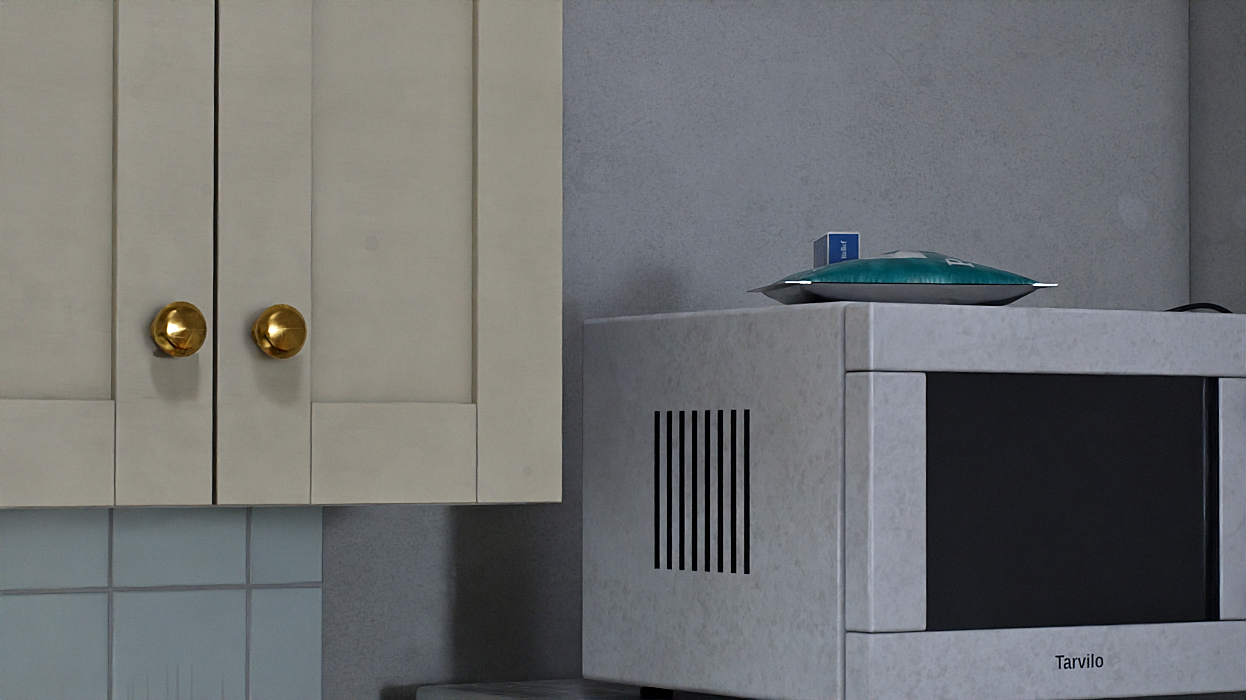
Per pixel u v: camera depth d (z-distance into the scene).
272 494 2.046
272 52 2.053
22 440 1.959
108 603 2.376
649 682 2.235
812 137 2.727
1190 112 2.948
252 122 2.045
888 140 2.769
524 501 2.143
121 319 1.995
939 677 2.042
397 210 2.107
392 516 2.508
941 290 2.190
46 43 1.982
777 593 2.103
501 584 2.558
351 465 2.076
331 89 2.084
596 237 2.612
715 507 2.167
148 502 2.001
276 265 2.051
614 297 2.620
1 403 1.953
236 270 2.037
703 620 2.178
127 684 2.381
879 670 2.018
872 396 2.020
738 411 2.145
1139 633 2.130
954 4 2.810
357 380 2.089
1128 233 2.908
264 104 2.050
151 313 2.005
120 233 1.996
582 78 2.609
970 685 2.055
